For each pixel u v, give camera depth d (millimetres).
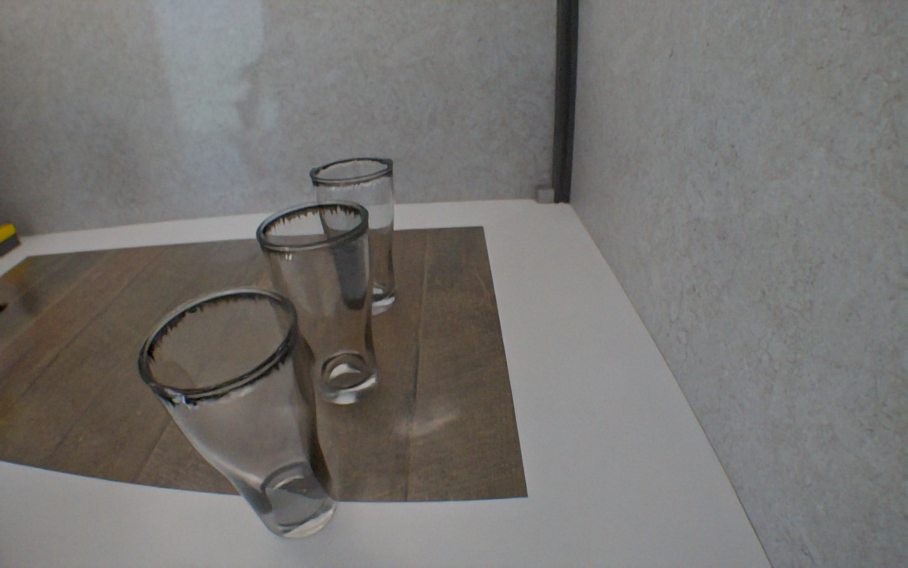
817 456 212
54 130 720
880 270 172
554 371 432
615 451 343
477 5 656
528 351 460
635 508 296
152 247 727
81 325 519
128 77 684
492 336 484
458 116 751
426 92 728
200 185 799
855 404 187
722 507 285
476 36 682
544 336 480
